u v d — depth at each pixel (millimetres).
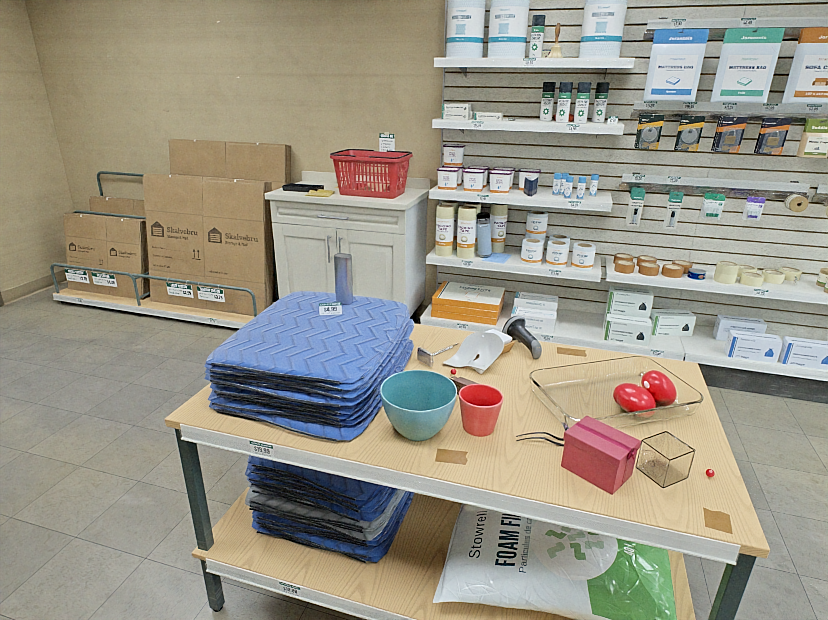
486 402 1345
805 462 2336
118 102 3800
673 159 2889
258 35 3323
